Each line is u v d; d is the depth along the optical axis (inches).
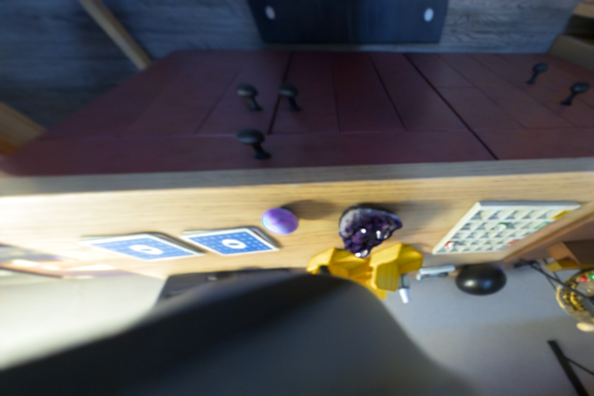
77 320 18.75
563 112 11.89
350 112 11.11
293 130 9.79
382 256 12.22
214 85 12.83
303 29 18.50
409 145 9.28
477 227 9.95
